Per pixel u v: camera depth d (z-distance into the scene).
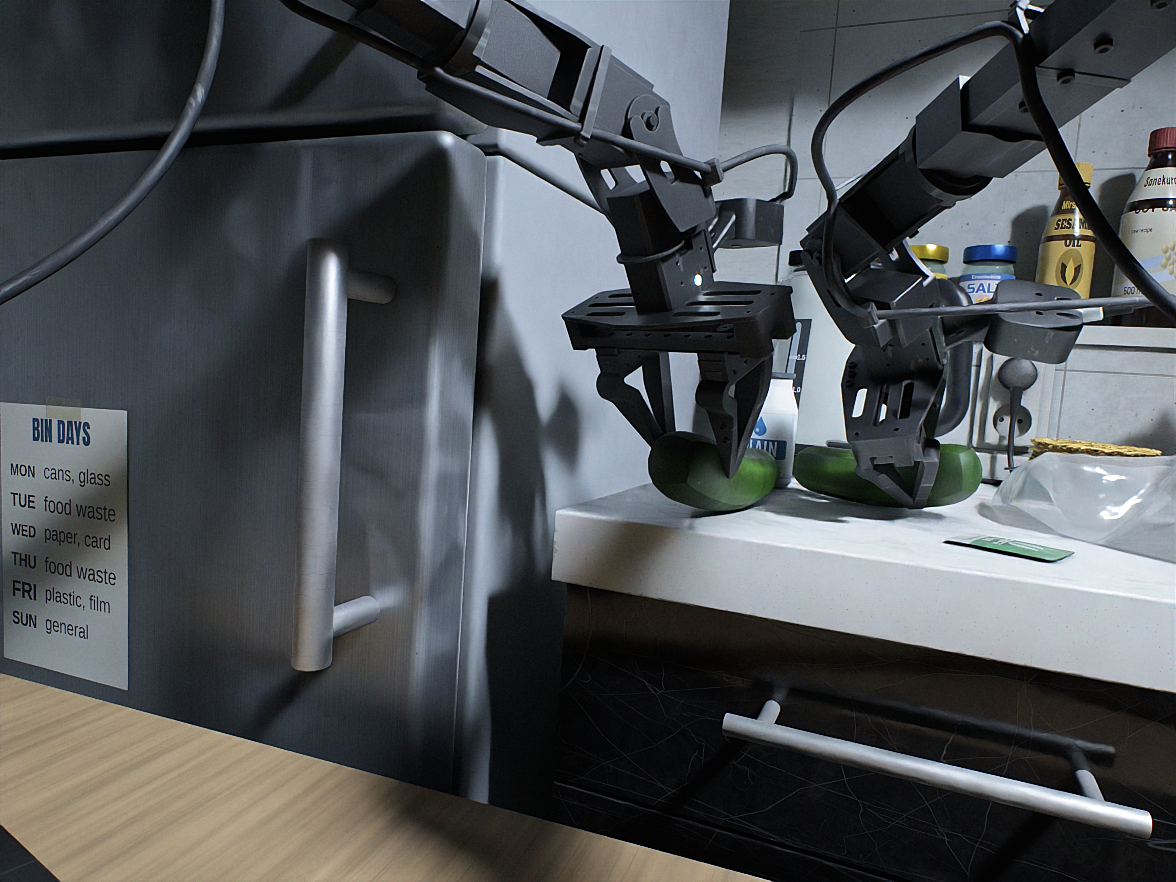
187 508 0.556
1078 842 0.410
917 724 0.438
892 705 0.443
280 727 0.532
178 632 0.566
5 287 0.252
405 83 0.467
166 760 0.430
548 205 0.581
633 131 0.398
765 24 1.108
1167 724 0.392
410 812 0.397
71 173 0.586
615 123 0.398
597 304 0.513
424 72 0.357
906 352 0.507
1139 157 0.940
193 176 0.538
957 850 0.433
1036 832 0.417
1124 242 0.889
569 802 0.527
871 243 0.434
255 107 0.513
